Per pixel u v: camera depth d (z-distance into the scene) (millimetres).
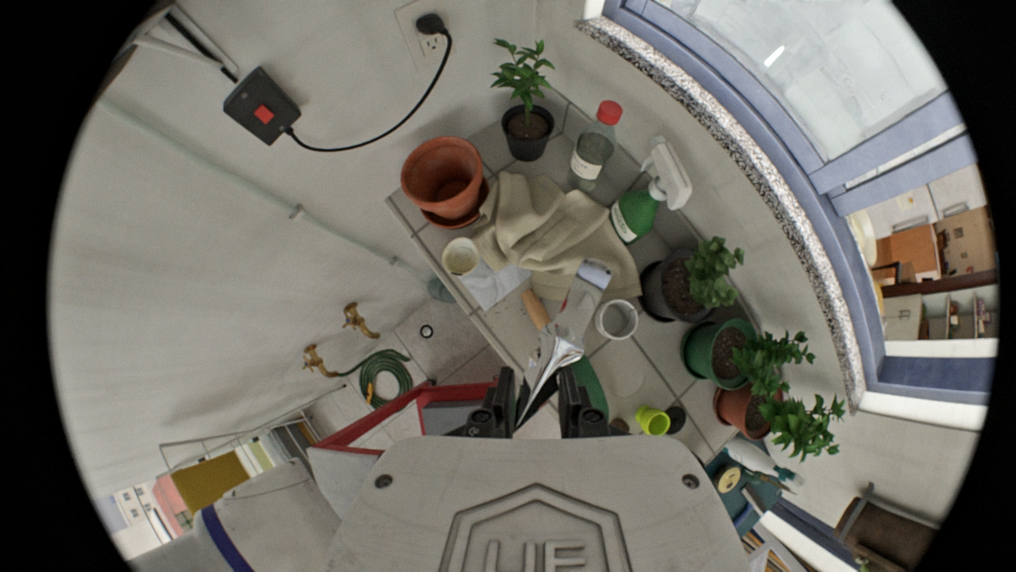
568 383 128
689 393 474
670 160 280
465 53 311
